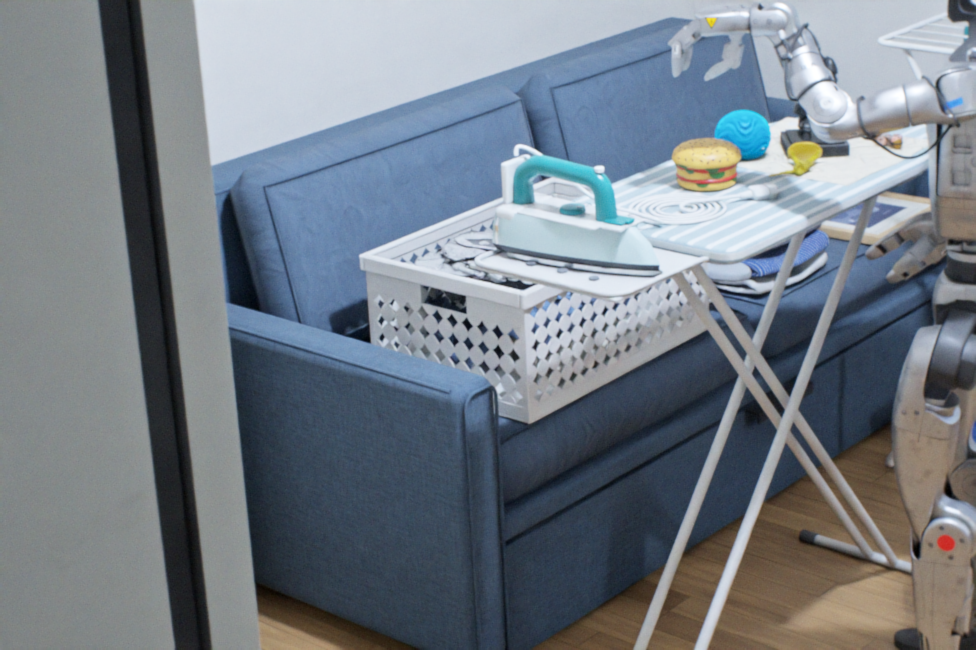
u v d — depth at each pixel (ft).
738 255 9.987
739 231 10.220
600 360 12.348
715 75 10.531
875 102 10.017
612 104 14.832
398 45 14.514
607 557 12.637
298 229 12.665
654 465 12.826
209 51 13.196
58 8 2.805
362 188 13.040
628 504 12.695
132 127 2.953
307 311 12.713
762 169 11.186
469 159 13.745
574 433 12.180
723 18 10.339
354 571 12.267
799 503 13.982
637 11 16.541
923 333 10.559
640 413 12.669
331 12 13.951
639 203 10.670
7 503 2.910
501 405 12.026
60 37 2.817
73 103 2.857
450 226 12.948
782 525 13.685
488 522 11.596
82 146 2.883
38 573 2.979
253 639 3.417
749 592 12.841
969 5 10.383
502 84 14.866
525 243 10.074
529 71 15.193
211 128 13.341
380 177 13.163
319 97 14.026
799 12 16.438
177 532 3.182
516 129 14.119
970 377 10.450
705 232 10.232
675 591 12.901
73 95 2.854
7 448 2.890
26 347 2.880
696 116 15.555
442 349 12.211
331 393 11.906
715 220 10.403
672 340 12.908
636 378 12.646
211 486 3.272
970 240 10.514
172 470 3.147
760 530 13.632
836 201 10.609
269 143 13.759
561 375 12.071
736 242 10.063
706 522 13.423
